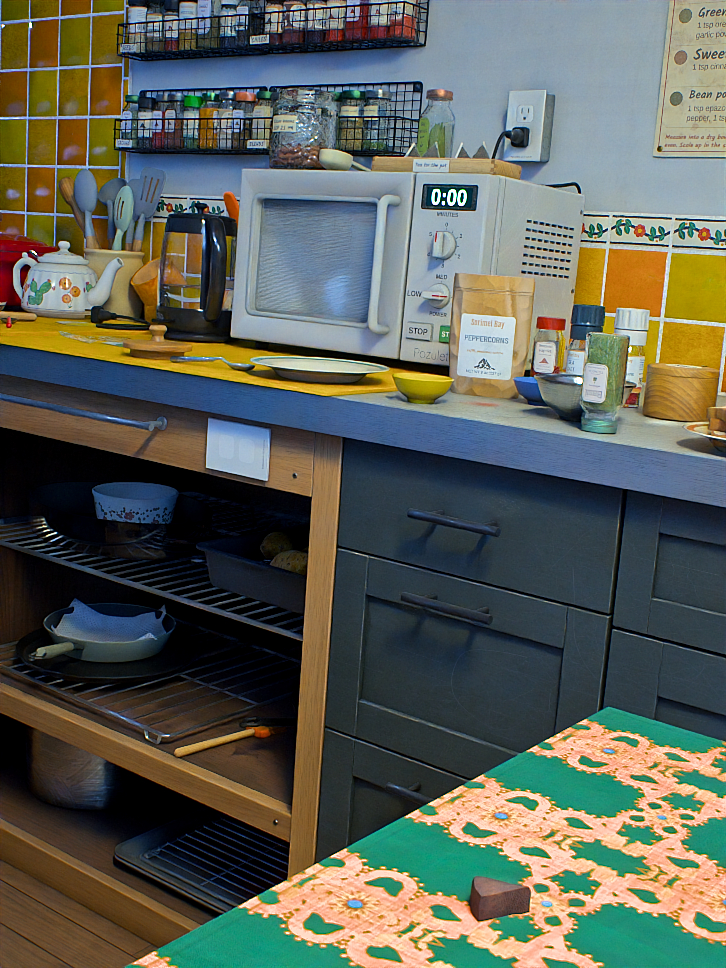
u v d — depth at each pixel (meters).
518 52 2.136
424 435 1.488
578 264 2.097
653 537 1.347
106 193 2.756
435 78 2.244
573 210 2.020
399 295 1.919
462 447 1.457
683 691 1.344
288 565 1.872
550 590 1.433
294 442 1.649
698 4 1.931
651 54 1.990
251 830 2.214
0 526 2.300
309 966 0.673
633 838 0.853
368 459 1.576
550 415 1.538
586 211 2.079
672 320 2.006
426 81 2.256
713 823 0.885
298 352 2.137
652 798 0.920
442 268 1.867
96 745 1.979
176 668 2.181
